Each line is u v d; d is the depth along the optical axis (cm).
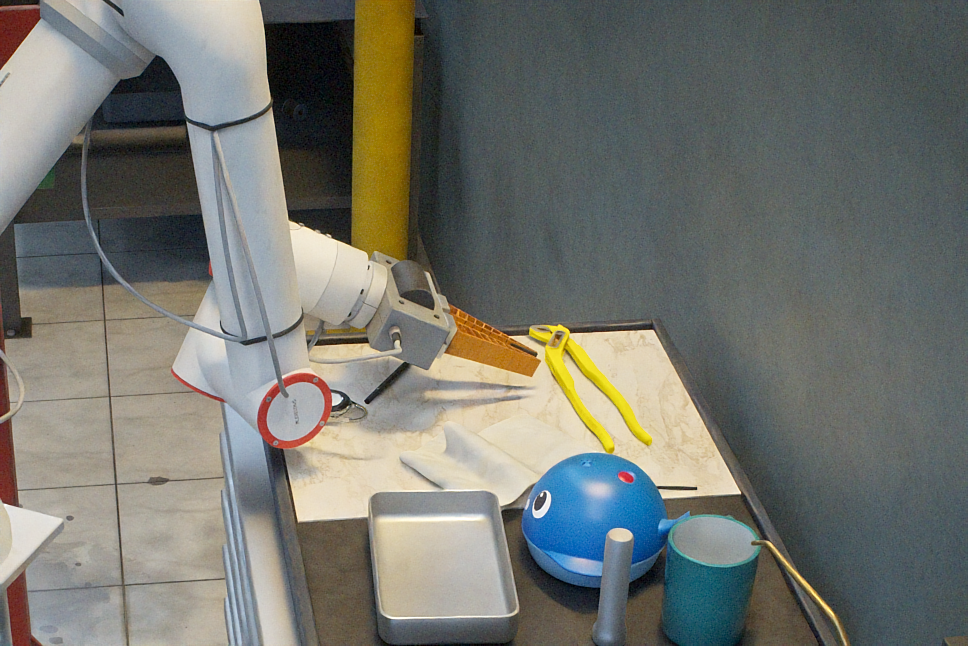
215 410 367.7
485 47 332.4
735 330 212.4
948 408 159.0
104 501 342.2
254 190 177.5
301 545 187.8
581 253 277.4
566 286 287.7
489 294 344.2
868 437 176.8
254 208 178.6
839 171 178.7
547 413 208.2
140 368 379.9
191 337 199.9
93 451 355.2
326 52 453.0
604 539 179.0
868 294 174.2
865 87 170.7
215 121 172.9
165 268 414.3
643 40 238.4
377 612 175.6
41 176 181.9
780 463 201.0
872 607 178.5
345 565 185.3
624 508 179.2
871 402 175.5
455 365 216.0
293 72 442.2
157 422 363.8
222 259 182.4
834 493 186.3
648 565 182.9
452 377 213.9
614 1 250.0
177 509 340.7
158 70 441.4
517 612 173.4
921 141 159.9
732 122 207.8
